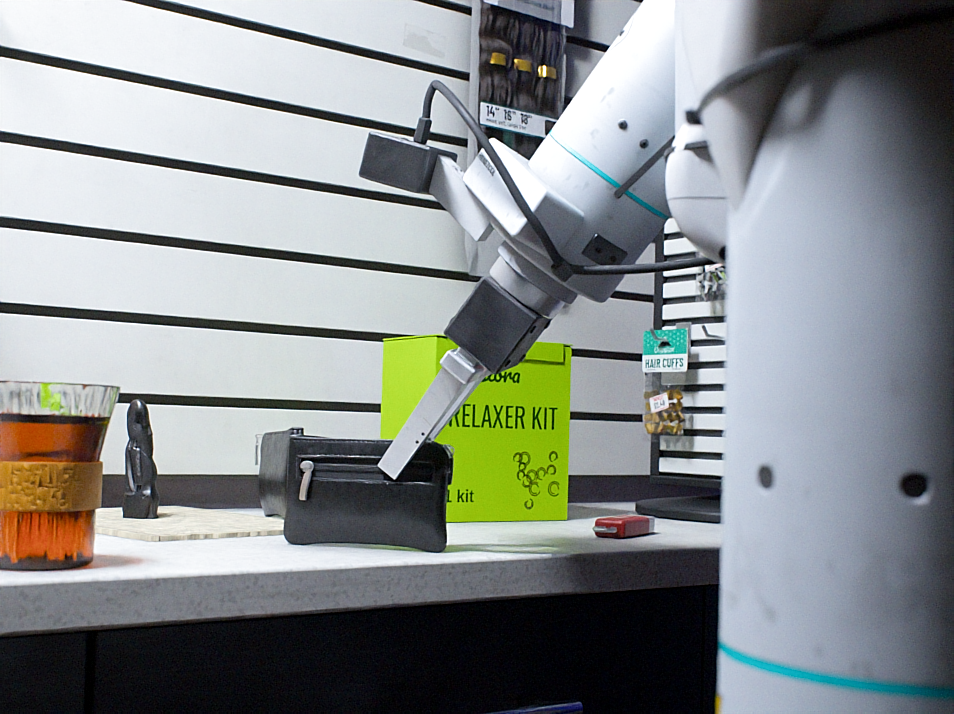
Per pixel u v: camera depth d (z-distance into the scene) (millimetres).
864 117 359
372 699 799
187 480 1194
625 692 930
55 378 1102
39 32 1102
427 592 806
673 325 1337
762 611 378
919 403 349
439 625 831
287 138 1246
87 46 1127
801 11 369
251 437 1214
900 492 350
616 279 803
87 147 1136
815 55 370
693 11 430
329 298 1270
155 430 1156
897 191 355
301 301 1251
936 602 345
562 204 752
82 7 1125
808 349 368
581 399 1470
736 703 389
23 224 1100
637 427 1523
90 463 708
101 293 1129
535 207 746
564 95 1467
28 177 1093
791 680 366
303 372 1250
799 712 363
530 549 901
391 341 1194
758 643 379
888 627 349
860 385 357
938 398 348
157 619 697
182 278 1176
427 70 1363
